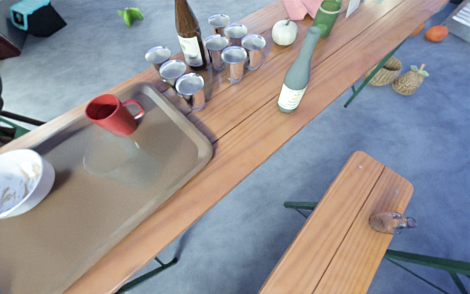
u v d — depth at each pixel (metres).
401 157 1.246
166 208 0.403
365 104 1.455
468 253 0.989
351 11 0.717
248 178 1.201
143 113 0.484
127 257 0.362
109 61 1.747
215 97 0.543
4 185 0.410
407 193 0.692
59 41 1.902
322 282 0.574
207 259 1.001
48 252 0.367
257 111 0.517
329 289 0.566
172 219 0.393
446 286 0.927
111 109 0.474
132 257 0.362
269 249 1.016
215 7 2.133
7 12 1.809
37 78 1.662
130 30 1.964
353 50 0.625
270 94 0.544
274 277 0.583
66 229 0.385
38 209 0.405
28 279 0.347
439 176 1.182
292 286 0.571
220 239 1.043
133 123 0.477
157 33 1.930
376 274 0.955
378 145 1.290
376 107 1.439
